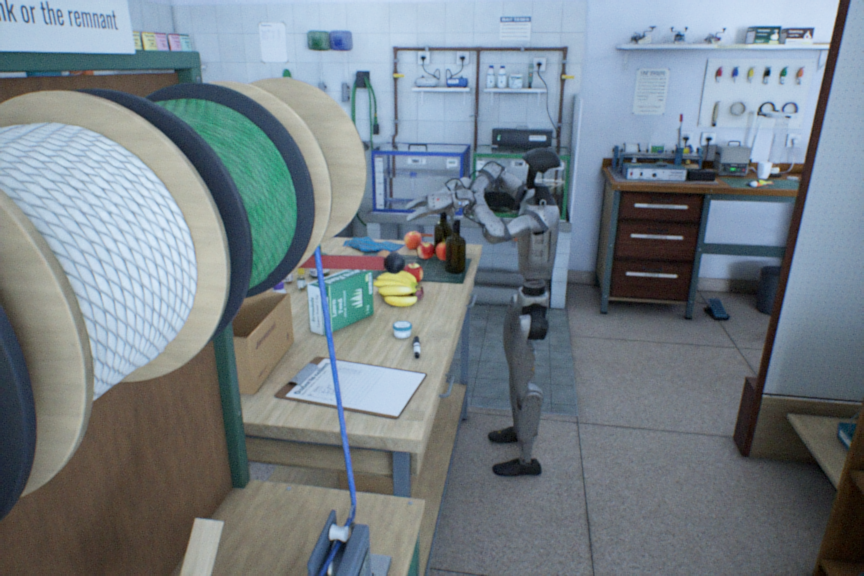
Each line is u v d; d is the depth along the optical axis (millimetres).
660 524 2271
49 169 385
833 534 1952
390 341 1753
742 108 4126
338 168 886
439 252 2431
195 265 485
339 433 1328
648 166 3915
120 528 848
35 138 409
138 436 876
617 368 3426
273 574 982
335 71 4498
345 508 1127
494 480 2506
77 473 758
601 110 4298
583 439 2781
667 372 3384
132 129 461
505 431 2764
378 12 4307
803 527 2260
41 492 702
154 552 933
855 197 2233
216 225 477
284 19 4431
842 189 2231
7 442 306
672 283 4009
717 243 4480
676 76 4144
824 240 2302
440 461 2299
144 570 910
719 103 4139
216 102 652
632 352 3616
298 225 686
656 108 4229
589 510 2341
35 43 620
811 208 2270
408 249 2611
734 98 4114
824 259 2325
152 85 858
